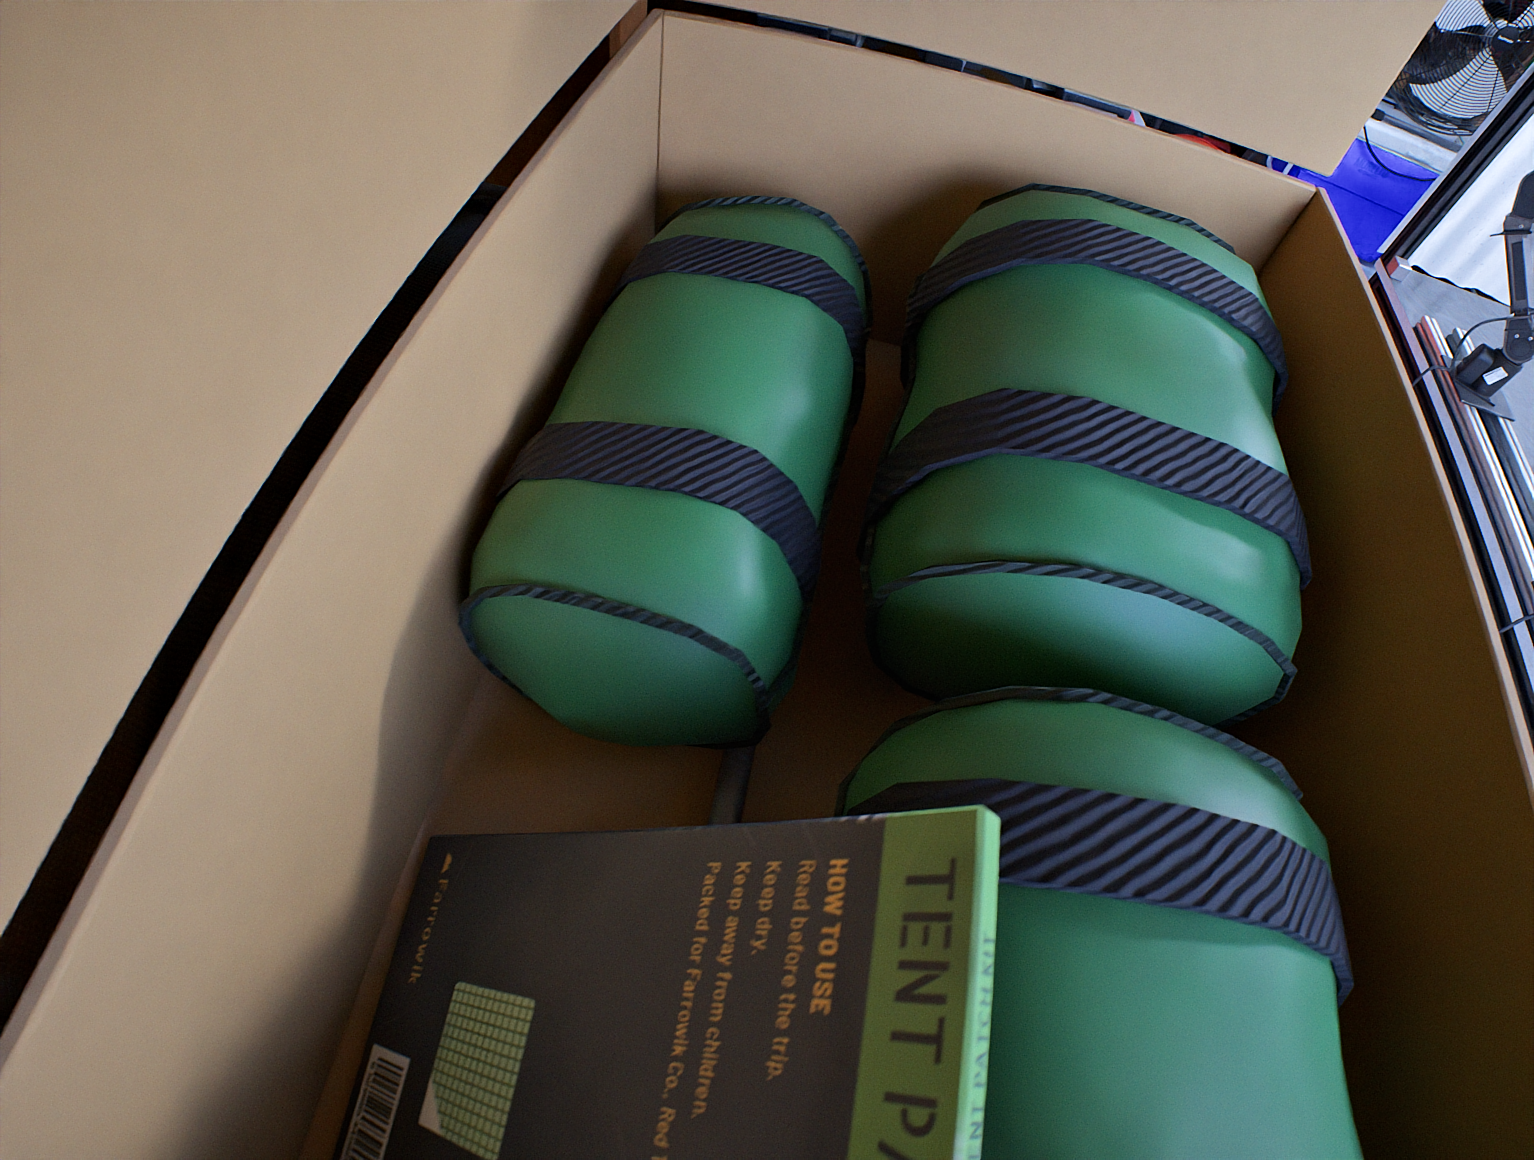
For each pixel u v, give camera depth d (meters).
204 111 0.079
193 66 0.075
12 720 0.073
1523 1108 0.103
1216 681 0.170
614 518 0.171
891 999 0.098
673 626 0.161
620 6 0.200
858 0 0.216
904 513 0.190
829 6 0.220
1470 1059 0.114
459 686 0.213
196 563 0.100
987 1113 0.097
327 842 0.151
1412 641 0.156
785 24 0.404
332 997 0.166
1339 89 0.201
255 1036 0.133
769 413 0.196
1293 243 0.235
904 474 0.190
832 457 0.215
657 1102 0.113
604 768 0.220
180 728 0.100
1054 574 0.158
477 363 0.173
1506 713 0.127
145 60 0.069
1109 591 0.158
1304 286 0.225
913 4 0.214
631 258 0.278
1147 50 0.208
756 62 0.236
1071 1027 0.104
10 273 0.062
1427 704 0.148
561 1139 0.120
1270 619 0.162
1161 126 2.429
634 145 0.242
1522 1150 0.101
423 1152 0.139
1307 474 0.209
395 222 0.128
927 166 0.254
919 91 0.233
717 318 0.205
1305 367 0.219
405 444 0.149
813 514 0.206
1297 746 0.187
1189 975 0.109
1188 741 0.138
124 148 0.070
